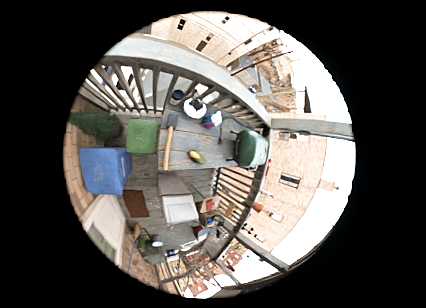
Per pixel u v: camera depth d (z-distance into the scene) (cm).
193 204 79.8
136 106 61.2
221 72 32.2
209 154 66.3
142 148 67.9
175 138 49.6
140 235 91.7
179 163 54.0
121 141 78.0
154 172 115.8
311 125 41.8
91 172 25.6
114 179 41.2
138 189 101.3
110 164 38.4
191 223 178.6
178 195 79.7
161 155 46.4
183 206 72.8
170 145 48.6
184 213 68.1
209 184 184.7
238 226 113.8
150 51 11.5
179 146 52.0
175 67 21.2
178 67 21.5
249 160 57.5
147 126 66.8
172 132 47.7
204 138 61.2
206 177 176.6
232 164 84.8
